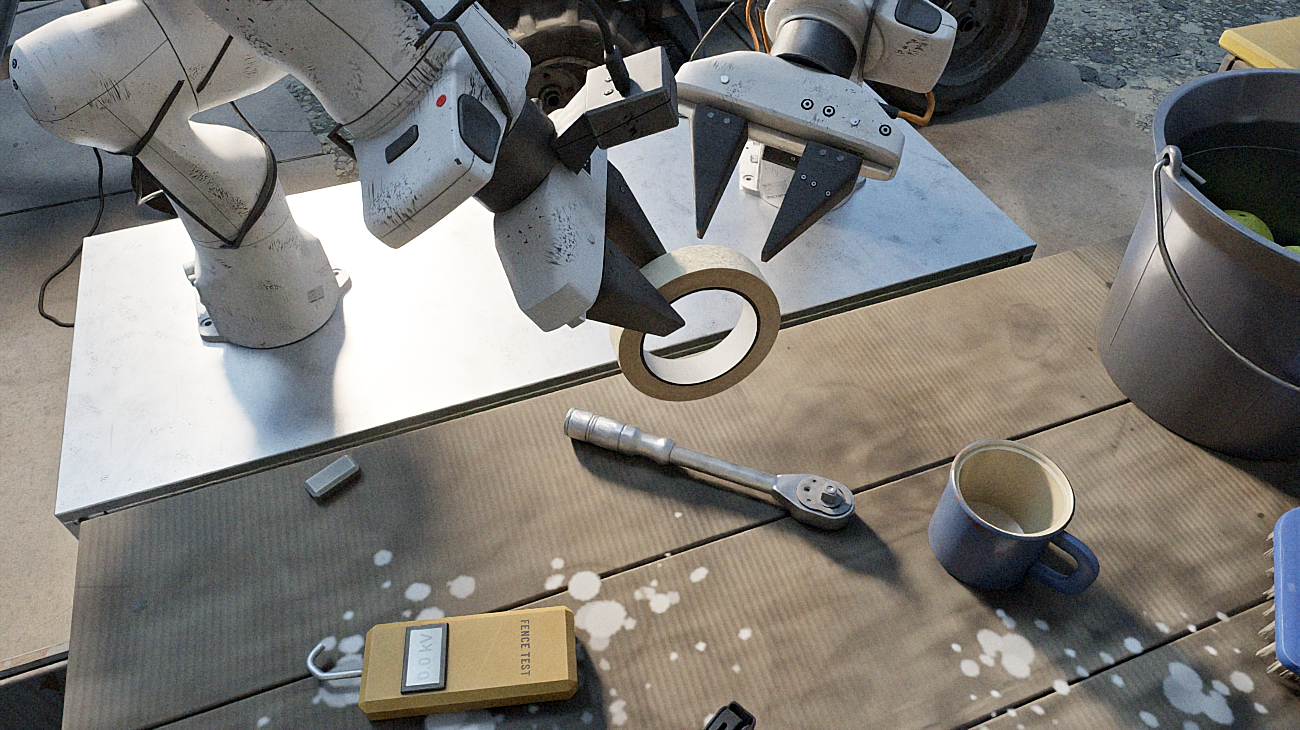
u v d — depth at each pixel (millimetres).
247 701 601
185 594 656
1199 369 711
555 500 716
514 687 583
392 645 602
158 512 705
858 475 735
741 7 2515
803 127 564
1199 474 739
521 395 987
